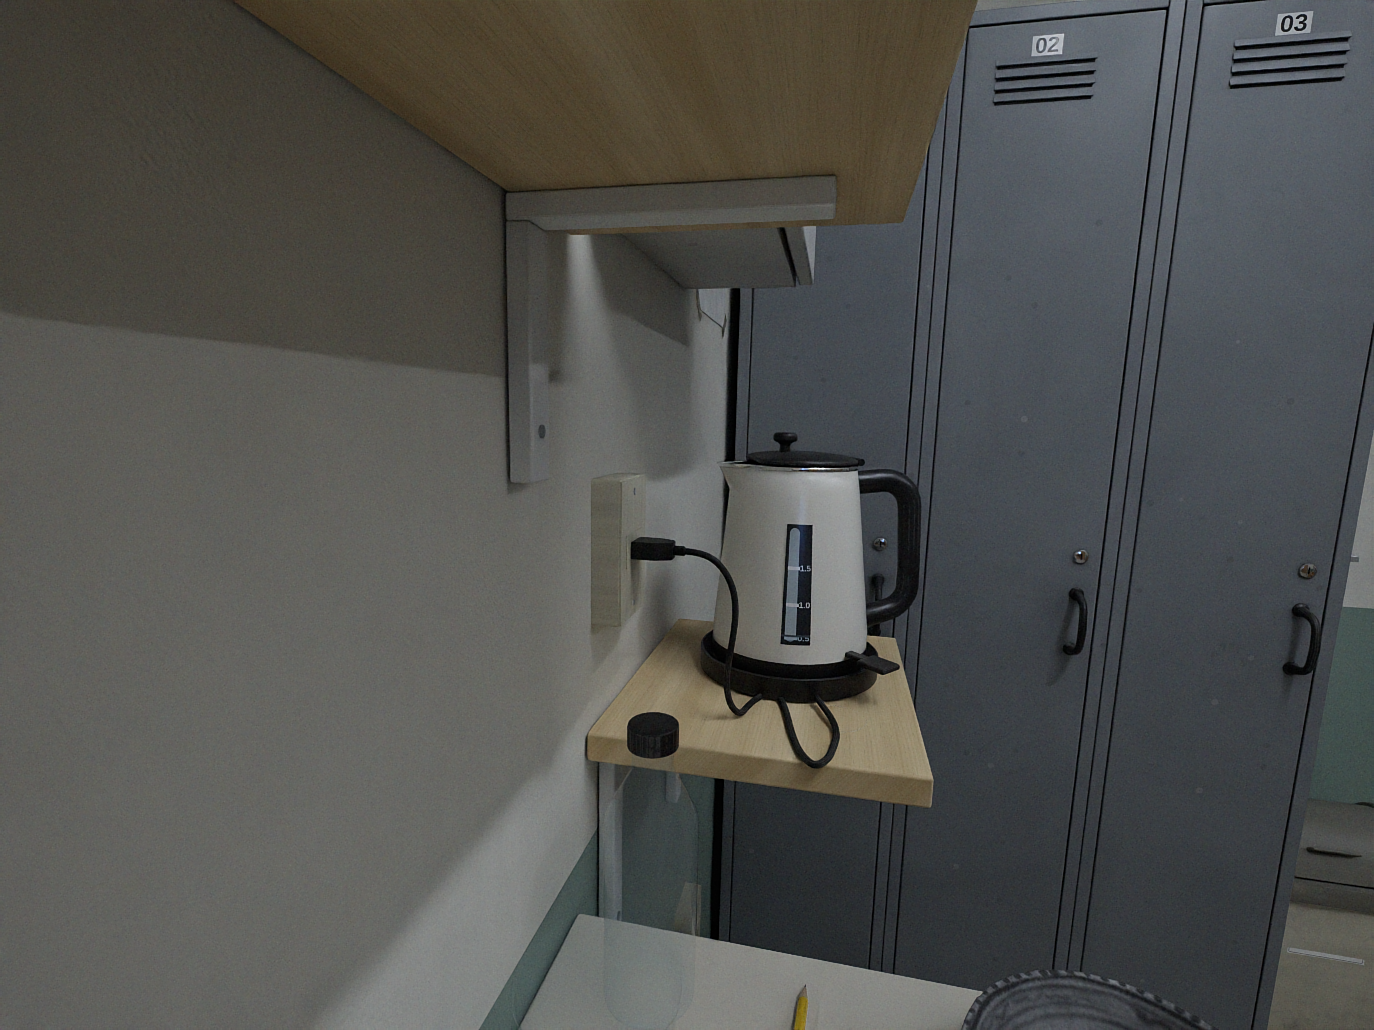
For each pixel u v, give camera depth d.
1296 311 0.915
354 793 0.272
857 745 0.522
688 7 0.193
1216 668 1.000
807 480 0.595
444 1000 0.348
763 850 1.206
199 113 0.191
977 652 1.073
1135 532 0.998
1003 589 1.051
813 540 0.597
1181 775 1.032
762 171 0.321
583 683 0.525
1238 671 0.994
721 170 0.321
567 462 0.469
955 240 0.995
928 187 0.992
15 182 0.150
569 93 0.247
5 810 0.155
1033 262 0.976
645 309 0.634
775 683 0.596
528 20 0.202
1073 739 1.060
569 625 0.490
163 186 0.182
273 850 0.232
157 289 0.182
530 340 0.368
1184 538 0.985
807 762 0.487
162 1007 0.195
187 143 0.188
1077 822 1.077
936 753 1.111
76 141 0.161
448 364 0.320
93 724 0.172
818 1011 0.449
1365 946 1.191
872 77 0.230
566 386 0.460
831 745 0.509
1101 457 0.993
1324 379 0.919
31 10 0.151
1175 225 0.934
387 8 0.197
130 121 0.173
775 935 1.225
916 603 1.083
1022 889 1.112
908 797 0.482
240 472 0.211
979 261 0.992
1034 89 0.945
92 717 0.172
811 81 0.234
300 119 0.226
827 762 0.489
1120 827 1.063
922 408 1.039
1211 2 0.887
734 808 1.221
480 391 0.350
